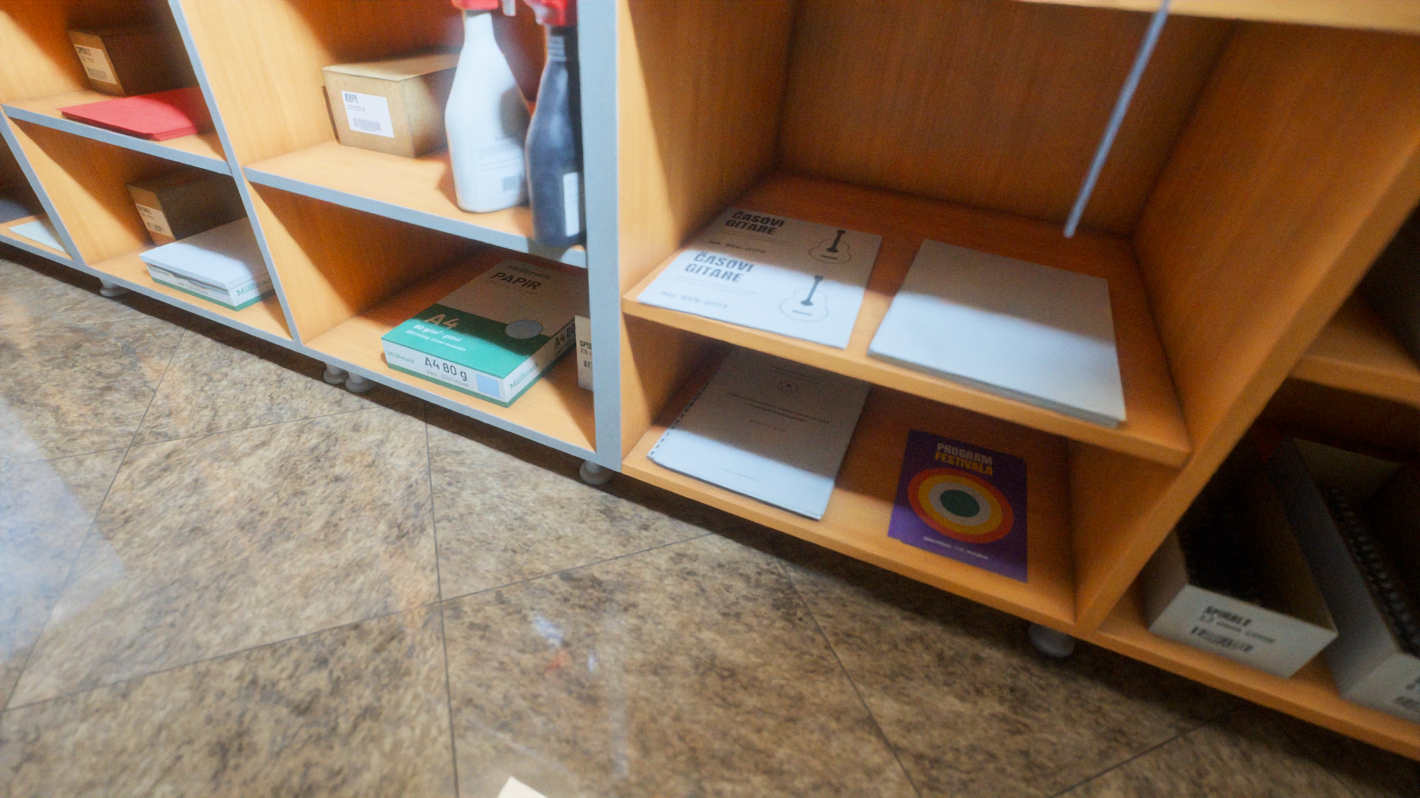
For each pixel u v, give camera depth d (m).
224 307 1.050
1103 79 0.815
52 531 0.777
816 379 0.952
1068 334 0.630
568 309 0.997
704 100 0.720
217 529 0.794
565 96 0.590
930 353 0.588
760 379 0.945
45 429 0.922
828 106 0.968
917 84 0.904
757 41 0.817
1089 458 0.764
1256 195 0.544
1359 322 0.488
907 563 0.697
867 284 0.723
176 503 0.824
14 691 0.621
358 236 1.011
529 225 0.707
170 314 1.191
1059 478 0.820
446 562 0.774
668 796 0.578
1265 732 0.655
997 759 0.619
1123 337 0.656
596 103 0.562
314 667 0.657
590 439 0.835
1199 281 0.605
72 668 0.642
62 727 0.597
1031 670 0.698
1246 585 0.657
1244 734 0.652
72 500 0.818
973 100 0.886
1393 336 0.473
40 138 1.036
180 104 0.984
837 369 0.607
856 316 0.662
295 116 0.863
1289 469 0.771
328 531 0.801
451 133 0.675
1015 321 0.646
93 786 0.559
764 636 0.717
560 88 0.586
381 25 0.942
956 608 0.759
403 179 0.806
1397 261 0.496
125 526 0.789
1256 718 0.667
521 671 0.668
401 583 0.746
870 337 0.629
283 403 1.000
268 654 0.666
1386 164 0.387
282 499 0.840
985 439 0.877
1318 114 0.485
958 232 0.866
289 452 0.912
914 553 0.709
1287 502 0.755
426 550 0.787
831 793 0.587
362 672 0.656
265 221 0.866
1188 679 0.698
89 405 0.970
